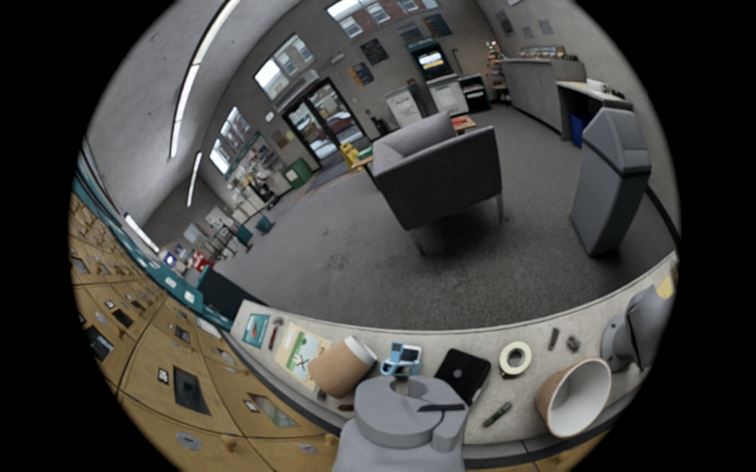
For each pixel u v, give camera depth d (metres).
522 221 0.995
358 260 1.612
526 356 0.164
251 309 0.680
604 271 0.409
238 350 0.444
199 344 0.249
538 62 0.728
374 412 0.063
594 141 0.297
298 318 0.498
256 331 0.551
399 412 0.062
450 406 0.059
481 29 1.429
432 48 1.990
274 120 4.031
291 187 5.525
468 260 1.070
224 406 0.097
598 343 0.083
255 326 0.576
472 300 0.891
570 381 0.085
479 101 2.513
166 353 0.098
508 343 0.209
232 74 2.595
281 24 1.731
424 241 1.374
